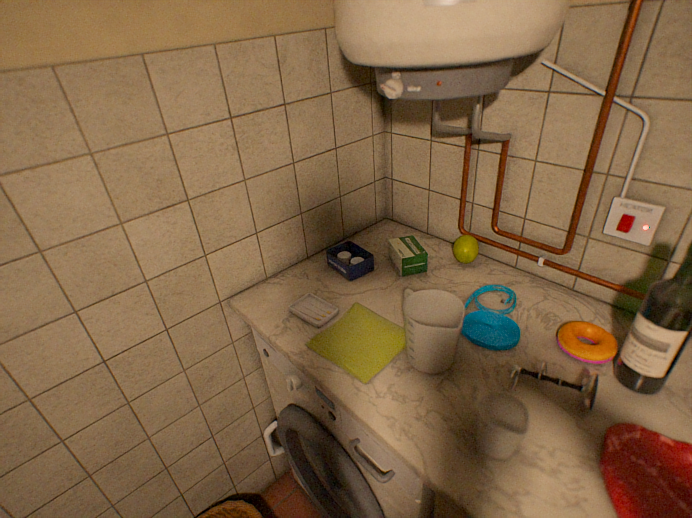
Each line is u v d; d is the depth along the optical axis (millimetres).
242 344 1187
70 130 721
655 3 671
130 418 1029
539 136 895
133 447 1068
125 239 854
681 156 726
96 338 893
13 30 632
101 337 900
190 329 1048
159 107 802
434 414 731
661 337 655
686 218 758
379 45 624
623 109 760
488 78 679
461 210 1118
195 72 822
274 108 969
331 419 938
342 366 844
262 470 1486
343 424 893
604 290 931
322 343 901
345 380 816
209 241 989
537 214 977
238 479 1413
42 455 914
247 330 1180
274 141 1003
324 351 882
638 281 867
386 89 703
